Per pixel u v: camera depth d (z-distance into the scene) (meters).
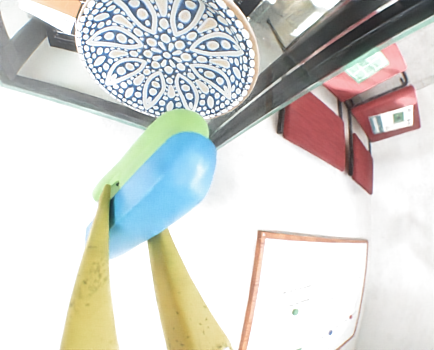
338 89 0.691
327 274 0.604
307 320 0.508
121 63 0.183
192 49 0.163
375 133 0.889
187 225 0.396
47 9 0.095
